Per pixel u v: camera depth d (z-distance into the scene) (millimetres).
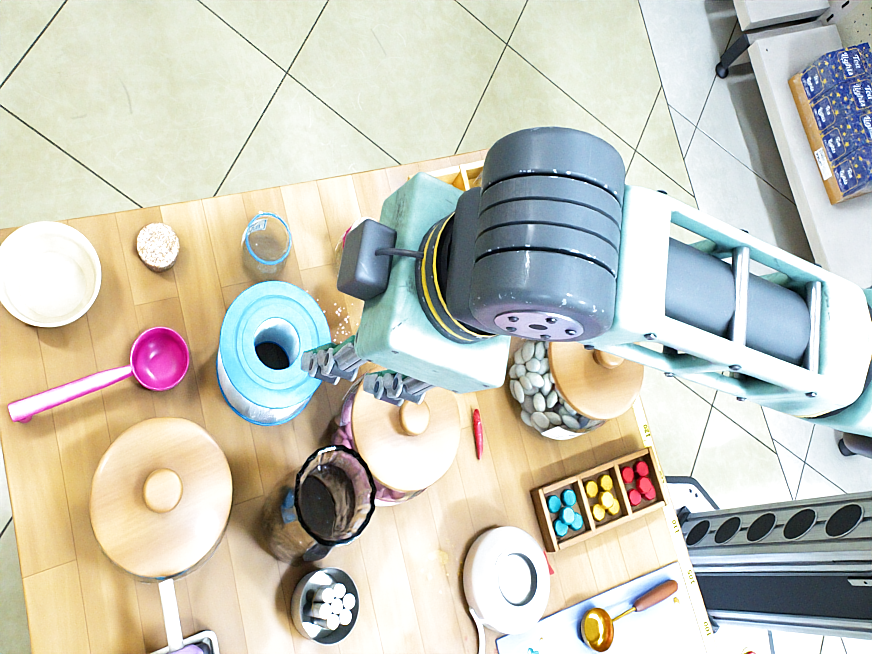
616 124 2176
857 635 1302
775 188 2300
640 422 941
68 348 759
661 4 2316
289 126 1865
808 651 1997
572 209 331
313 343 748
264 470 789
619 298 358
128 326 779
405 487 705
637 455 905
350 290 447
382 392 564
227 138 1810
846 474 2153
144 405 768
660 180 2182
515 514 865
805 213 2103
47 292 759
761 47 2159
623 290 359
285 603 769
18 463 725
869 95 2073
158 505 611
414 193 431
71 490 733
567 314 335
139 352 767
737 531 1456
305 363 567
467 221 394
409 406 692
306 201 867
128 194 1712
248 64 1866
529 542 807
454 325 409
